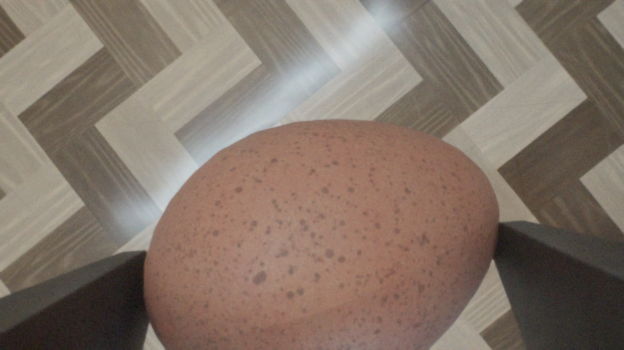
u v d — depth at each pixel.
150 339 0.389
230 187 0.089
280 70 0.391
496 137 0.385
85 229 0.393
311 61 0.390
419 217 0.088
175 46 0.393
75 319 0.078
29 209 0.394
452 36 0.387
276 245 0.082
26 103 0.396
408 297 0.086
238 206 0.086
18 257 0.394
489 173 0.384
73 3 0.397
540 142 0.383
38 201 0.394
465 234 0.093
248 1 0.392
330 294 0.081
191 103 0.392
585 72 0.383
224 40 0.392
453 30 0.387
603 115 0.382
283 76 0.390
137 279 0.104
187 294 0.086
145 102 0.393
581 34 0.384
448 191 0.093
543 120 0.384
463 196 0.095
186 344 0.089
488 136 0.385
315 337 0.082
